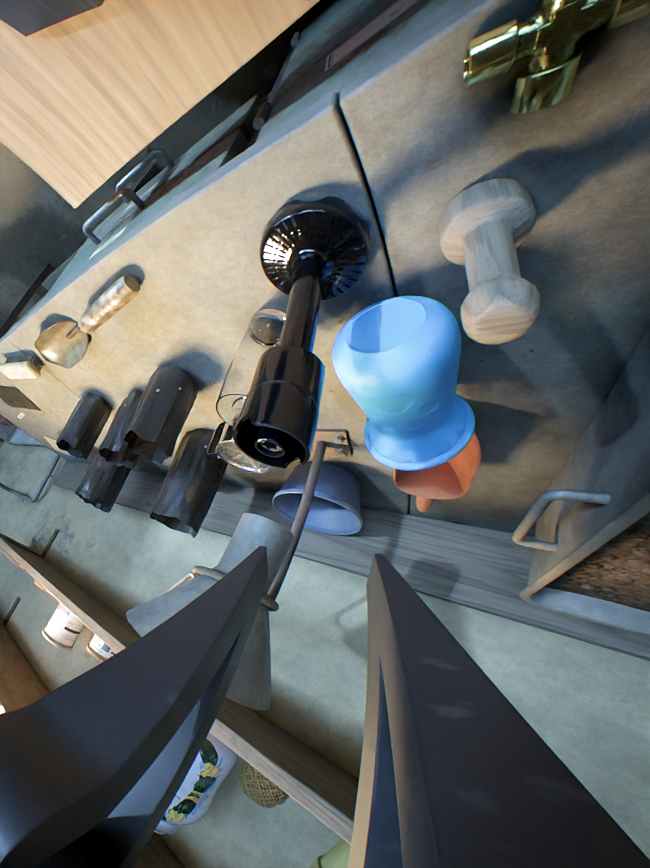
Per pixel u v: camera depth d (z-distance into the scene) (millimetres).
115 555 1048
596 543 87
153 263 320
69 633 835
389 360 160
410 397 161
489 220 79
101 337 524
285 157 143
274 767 262
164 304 373
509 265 72
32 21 155
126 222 392
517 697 176
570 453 130
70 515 1389
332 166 129
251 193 184
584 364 91
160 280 339
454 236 98
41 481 1786
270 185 168
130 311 423
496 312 76
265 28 106
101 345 547
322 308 234
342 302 214
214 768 364
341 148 116
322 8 218
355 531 422
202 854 368
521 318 68
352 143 114
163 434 463
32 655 1109
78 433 737
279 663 486
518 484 190
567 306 83
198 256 276
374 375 174
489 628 232
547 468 155
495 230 77
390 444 219
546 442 143
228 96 427
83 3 132
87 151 279
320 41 157
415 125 82
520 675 183
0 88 233
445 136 76
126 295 359
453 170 85
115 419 636
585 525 101
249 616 55
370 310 183
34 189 979
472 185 83
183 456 616
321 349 276
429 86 65
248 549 295
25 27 161
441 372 137
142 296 382
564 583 139
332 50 129
